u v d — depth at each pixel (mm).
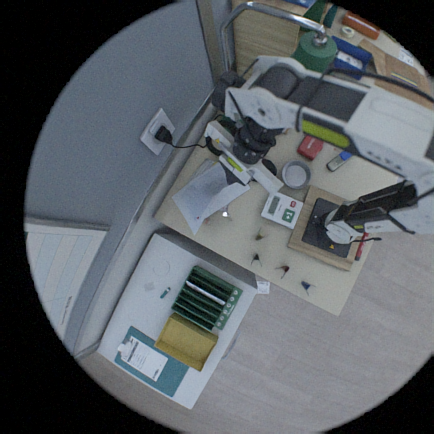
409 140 162
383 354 1262
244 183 396
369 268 1337
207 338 578
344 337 1279
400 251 1352
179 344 614
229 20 293
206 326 591
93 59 217
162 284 642
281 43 449
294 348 1270
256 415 1206
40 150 214
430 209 192
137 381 1226
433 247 1357
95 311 535
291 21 252
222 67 544
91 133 288
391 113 174
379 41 707
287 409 1213
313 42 268
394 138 166
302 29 513
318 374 1247
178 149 562
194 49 399
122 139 357
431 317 1291
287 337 1280
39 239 259
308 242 574
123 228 498
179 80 415
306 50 272
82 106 248
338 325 1290
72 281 375
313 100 204
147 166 472
